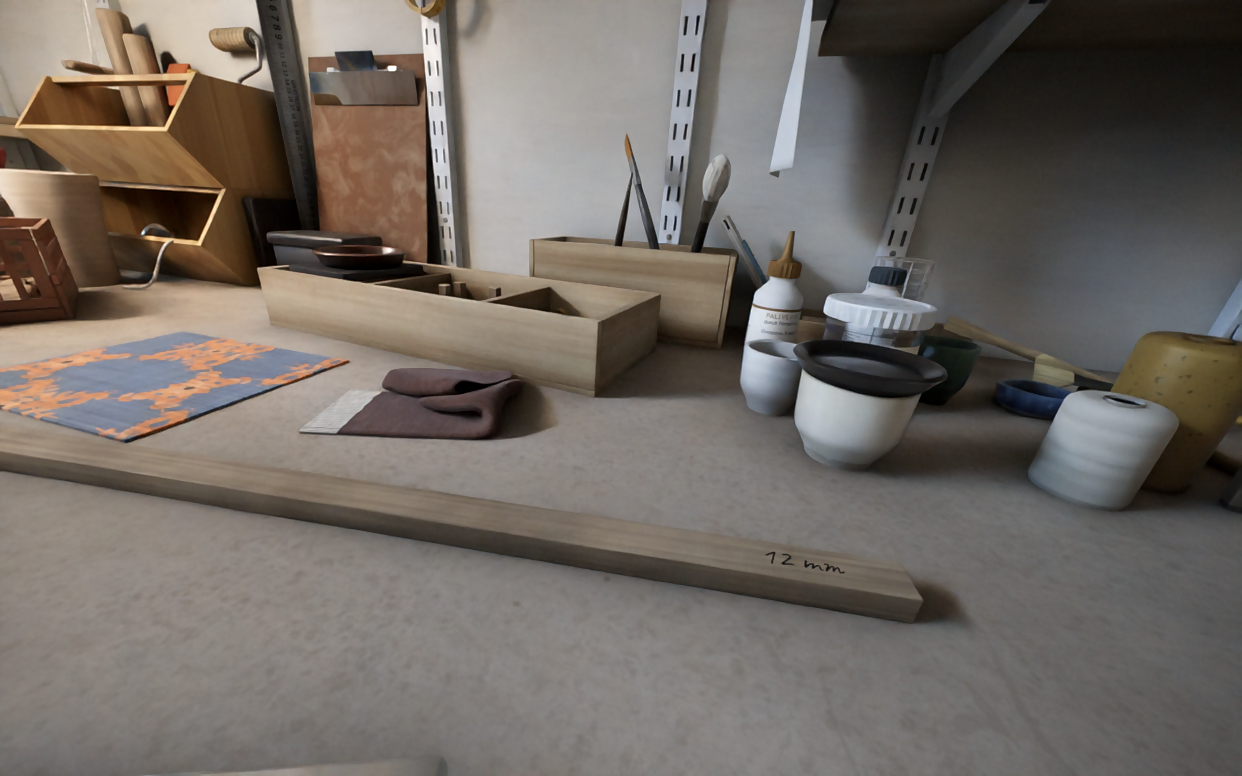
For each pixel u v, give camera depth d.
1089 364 0.503
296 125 0.656
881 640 0.161
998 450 0.304
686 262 0.467
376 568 0.179
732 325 0.601
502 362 0.374
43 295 0.448
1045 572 0.198
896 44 0.415
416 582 0.174
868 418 0.244
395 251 0.525
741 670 0.147
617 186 0.578
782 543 0.206
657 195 0.568
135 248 0.650
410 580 0.174
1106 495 0.241
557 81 0.554
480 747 0.123
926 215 0.496
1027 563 0.202
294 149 0.664
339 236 0.587
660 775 0.119
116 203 0.716
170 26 0.679
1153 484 0.263
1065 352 0.505
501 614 0.162
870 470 0.270
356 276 0.449
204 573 0.172
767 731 0.130
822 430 0.260
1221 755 0.131
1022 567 0.200
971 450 0.302
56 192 0.549
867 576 0.173
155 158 0.591
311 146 0.682
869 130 0.483
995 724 0.136
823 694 0.142
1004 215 0.477
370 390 0.339
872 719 0.135
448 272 0.539
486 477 0.241
